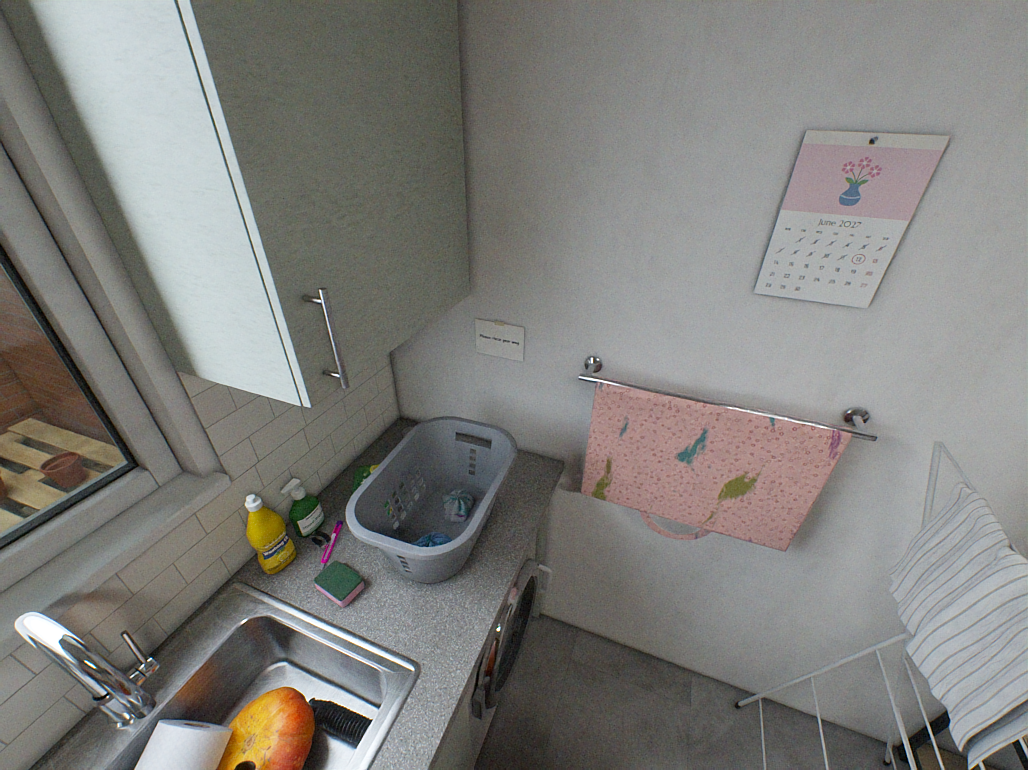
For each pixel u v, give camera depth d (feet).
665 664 5.617
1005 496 3.106
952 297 2.629
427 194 2.856
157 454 2.776
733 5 2.322
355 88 2.101
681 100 2.614
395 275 2.723
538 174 3.129
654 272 3.190
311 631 2.942
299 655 3.162
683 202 2.890
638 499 3.979
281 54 1.715
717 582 4.588
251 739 2.607
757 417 3.165
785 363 3.187
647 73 2.606
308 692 3.126
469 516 3.812
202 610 3.052
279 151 1.800
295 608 3.070
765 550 4.140
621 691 5.341
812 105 2.414
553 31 2.664
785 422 3.112
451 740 3.169
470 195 3.390
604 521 4.727
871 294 2.744
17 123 1.783
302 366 2.171
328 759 2.804
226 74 1.541
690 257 3.049
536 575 4.825
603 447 3.816
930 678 2.439
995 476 3.062
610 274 3.315
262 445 3.287
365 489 3.190
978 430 2.951
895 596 2.899
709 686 5.408
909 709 4.537
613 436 3.714
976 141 2.254
